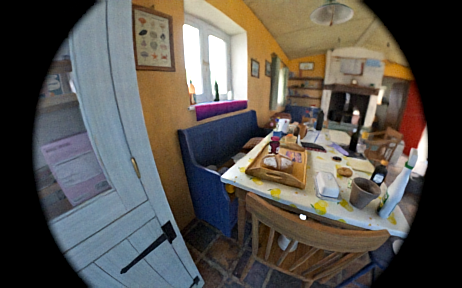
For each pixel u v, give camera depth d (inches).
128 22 7.26
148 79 25.57
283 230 12.18
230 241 40.23
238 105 58.89
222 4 36.96
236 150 67.09
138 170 10.95
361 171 24.24
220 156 55.45
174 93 32.15
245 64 61.08
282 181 22.75
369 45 80.35
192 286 22.80
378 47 75.83
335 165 27.78
